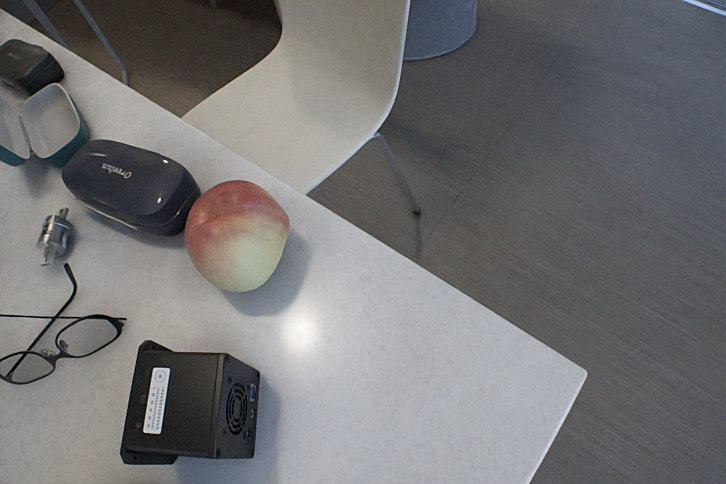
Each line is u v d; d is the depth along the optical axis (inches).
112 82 19.82
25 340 12.94
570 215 45.56
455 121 54.36
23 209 16.16
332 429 10.62
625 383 36.03
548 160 49.63
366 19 28.42
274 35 69.71
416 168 51.22
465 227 46.44
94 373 12.08
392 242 46.62
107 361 12.23
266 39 69.40
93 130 18.04
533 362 10.81
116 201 13.11
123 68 69.58
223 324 12.44
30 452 10.98
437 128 54.08
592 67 57.21
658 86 54.09
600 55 58.42
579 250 43.35
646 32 60.40
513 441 9.90
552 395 10.31
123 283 13.60
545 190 47.57
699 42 58.18
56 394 11.84
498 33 63.12
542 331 39.70
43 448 11.01
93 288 13.66
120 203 13.04
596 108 53.08
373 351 11.54
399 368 11.22
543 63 58.54
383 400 10.85
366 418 10.66
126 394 11.64
